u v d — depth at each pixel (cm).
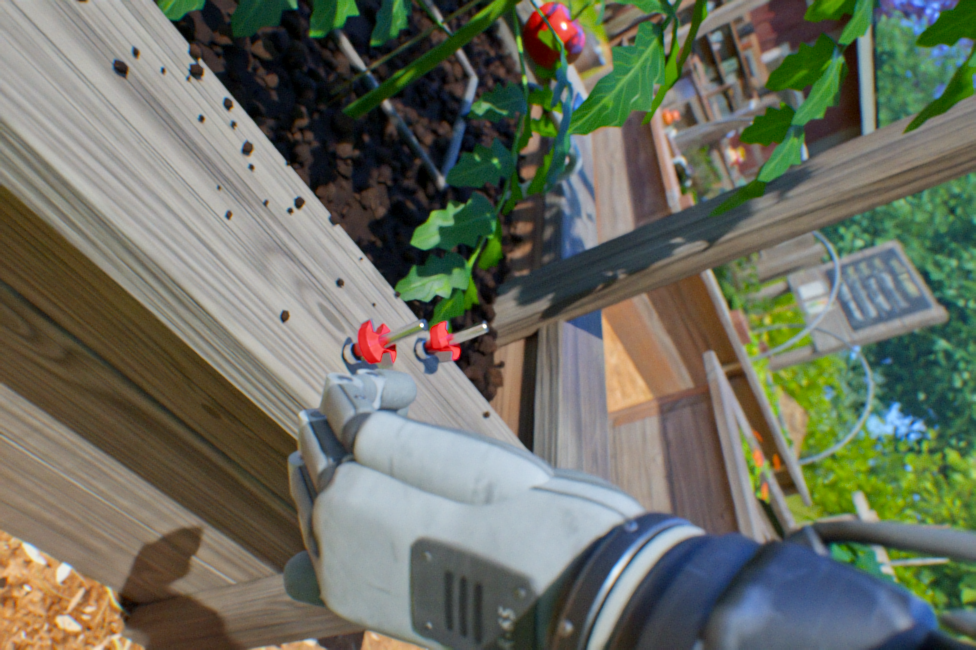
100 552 73.0
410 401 26.6
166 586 77.5
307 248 40.4
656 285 77.1
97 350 49.0
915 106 1858.7
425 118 86.3
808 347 526.5
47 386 52.7
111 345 48.4
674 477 200.9
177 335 33.6
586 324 90.8
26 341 49.1
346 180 65.4
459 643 18.6
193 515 64.8
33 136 26.6
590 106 39.8
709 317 339.5
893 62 1846.1
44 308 46.4
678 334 349.6
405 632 19.8
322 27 48.7
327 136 65.5
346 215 62.7
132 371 50.2
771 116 62.2
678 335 350.0
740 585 13.5
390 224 70.5
